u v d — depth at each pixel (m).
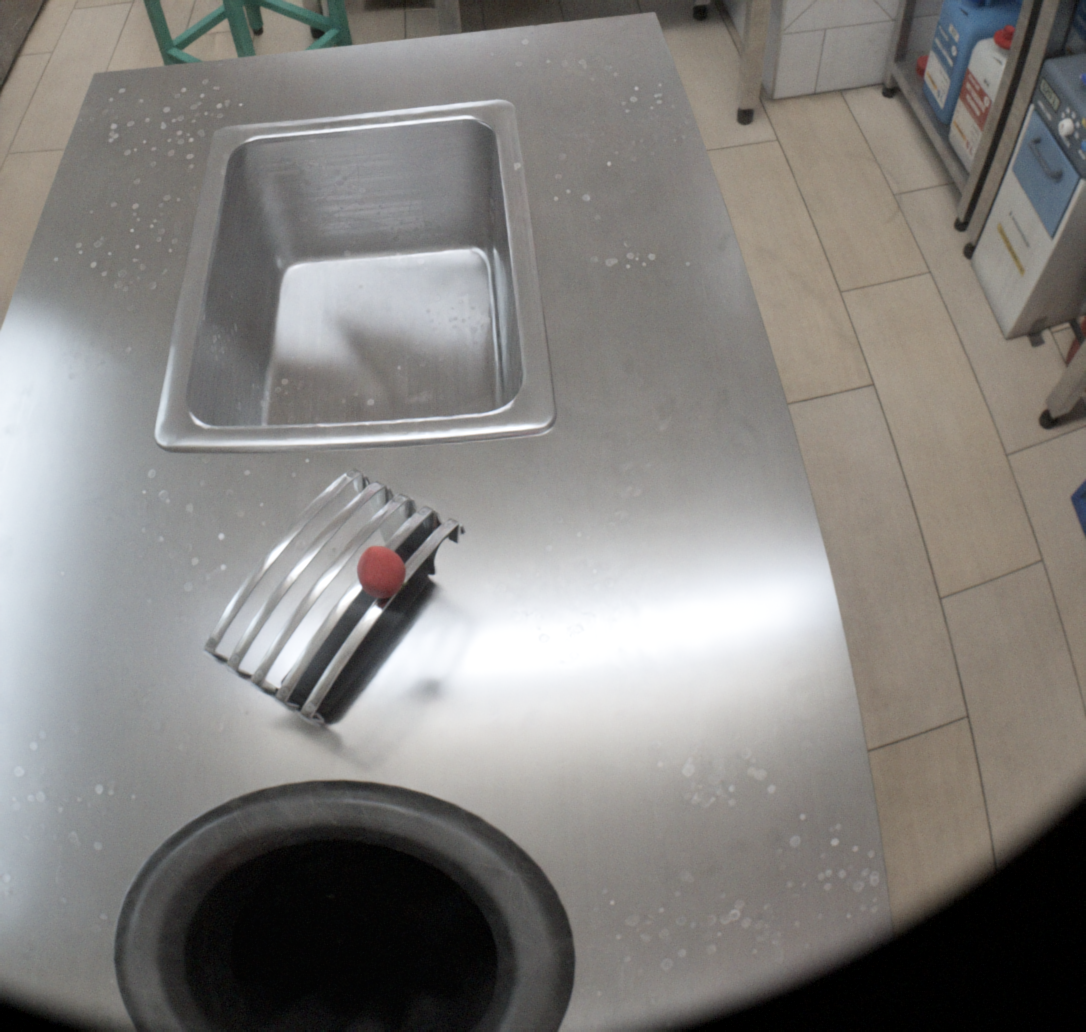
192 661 0.432
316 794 0.344
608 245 0.654
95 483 0.540
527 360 0.579
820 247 1.604
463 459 0.530
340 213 0.845
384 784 0.353
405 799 0.339
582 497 0.494
